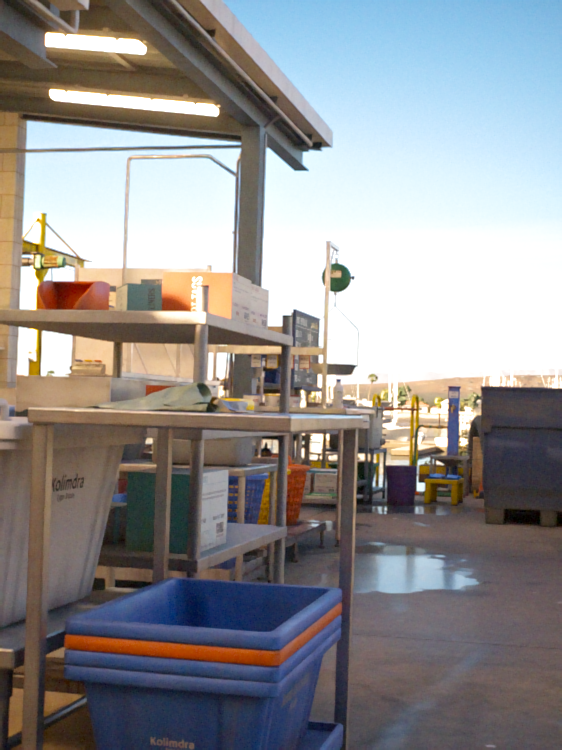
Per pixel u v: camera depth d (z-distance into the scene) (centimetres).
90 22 734.4
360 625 498.8
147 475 309.5
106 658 222.8
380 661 428.1
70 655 224.4
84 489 269.5
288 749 251.3
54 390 313.9
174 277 341.0
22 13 504.1
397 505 1139.5
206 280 339.0
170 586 277.1
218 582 279.9
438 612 537.3
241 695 216.9
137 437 288.0
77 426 251.1
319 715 349.6
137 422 217.6
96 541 283.6
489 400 975.2
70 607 269.4
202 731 222.2
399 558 730.9
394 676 404.4
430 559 730.7
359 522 957.4
